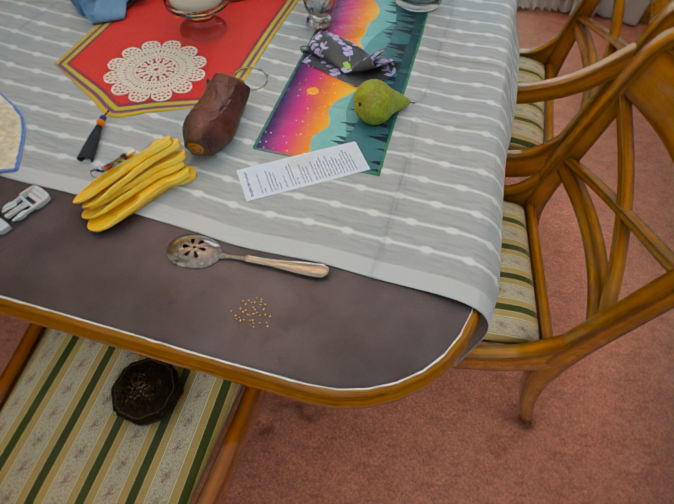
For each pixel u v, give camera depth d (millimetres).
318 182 581
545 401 1194
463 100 679
